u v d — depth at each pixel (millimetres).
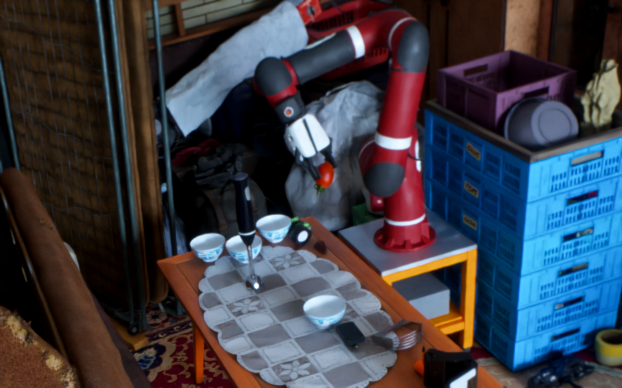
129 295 3411
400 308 2489
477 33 3724
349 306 2540
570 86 2703
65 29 3122
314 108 3307
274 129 3730
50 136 3493
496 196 2739
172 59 3882
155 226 3356
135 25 2969
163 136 3175
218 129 3957
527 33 3630
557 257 2741
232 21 3932
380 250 2922
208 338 2518
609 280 2866
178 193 3828
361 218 3333
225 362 2406
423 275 3097
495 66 2943
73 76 3202
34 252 2140
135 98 3123
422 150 3185
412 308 2479
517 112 2641
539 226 2645
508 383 2931
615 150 2583
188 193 3809
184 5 3884
